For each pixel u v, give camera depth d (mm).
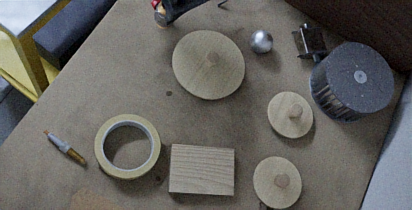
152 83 679
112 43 685
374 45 776
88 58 667
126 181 619
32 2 743
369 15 721
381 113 768
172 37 715
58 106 631
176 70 683
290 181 640
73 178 602
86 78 655
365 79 705
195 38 710
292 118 705
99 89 655
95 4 1185
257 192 648
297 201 673
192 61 695
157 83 681
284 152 695
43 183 590
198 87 682
